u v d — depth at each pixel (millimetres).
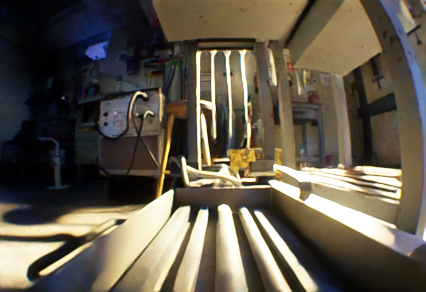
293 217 181
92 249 75
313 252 125
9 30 1238
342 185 323
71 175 2127
